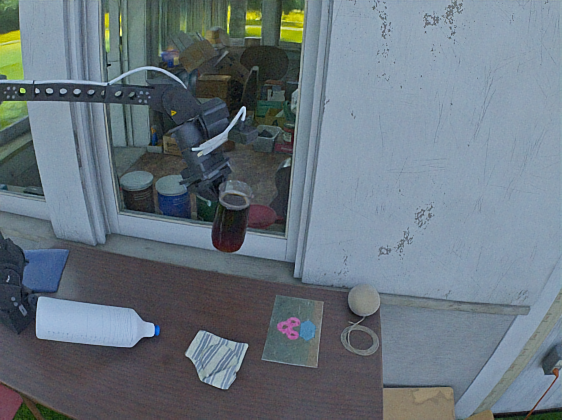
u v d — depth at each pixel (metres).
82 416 0.588
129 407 0.626
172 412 0.630
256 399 0.672
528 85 0.640
